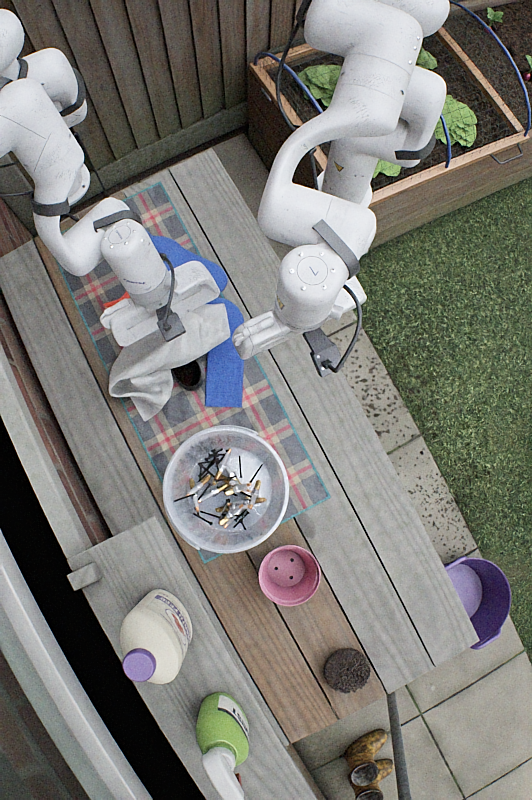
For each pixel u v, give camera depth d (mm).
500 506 1991
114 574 826
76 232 892
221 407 1185
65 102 928
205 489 1154
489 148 1651
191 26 1513
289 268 668
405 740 1888
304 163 1756
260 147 2091
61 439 1213
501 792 1848
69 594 879
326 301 675
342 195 1161
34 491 899
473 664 1920
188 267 1003
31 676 805
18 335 1264
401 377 2050
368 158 1038
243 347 824
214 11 1491
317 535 1153
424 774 1868
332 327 2073
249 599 1139
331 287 667
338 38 619
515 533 1978
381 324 2074
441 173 1641
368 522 1155
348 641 1126
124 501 1164
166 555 829
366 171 1062
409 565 1144
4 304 1261
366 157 1034
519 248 2110
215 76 1807
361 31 604
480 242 2112
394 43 600
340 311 773
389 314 2078
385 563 1145
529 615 1939
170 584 824
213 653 811
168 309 911
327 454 1173
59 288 1219
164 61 1619
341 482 1166
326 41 629
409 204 1806
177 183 1247
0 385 920
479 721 1891
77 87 922
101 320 993
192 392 1189
